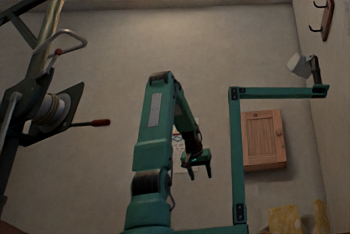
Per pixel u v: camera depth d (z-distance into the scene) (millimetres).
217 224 1890
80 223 1840
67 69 2323
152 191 1046
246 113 2157
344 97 1565
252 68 2445
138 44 2476
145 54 2436
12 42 2401
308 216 1678
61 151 2032
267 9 2752
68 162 2002
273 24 2675
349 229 1592
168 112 1201
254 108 2280
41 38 1561
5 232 1276
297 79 2427
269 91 1301
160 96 1238
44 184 1928
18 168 1962
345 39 1509
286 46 2572
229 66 2439
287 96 1320
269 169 2068
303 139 2193
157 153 1109
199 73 2389
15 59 2332
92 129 2117
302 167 2096
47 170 1969
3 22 1865
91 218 1857
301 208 1970
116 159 2033
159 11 2653
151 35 2527
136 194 1043
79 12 2586
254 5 2763
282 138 2088
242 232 1017
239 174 1110
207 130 2173
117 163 2021
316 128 2159
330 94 1796
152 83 1268
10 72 2277
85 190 1929
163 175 1075
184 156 1591
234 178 1101
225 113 2245
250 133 2095
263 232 1524
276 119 2152
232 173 1110
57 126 1341
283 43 2585
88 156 2029
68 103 1377
